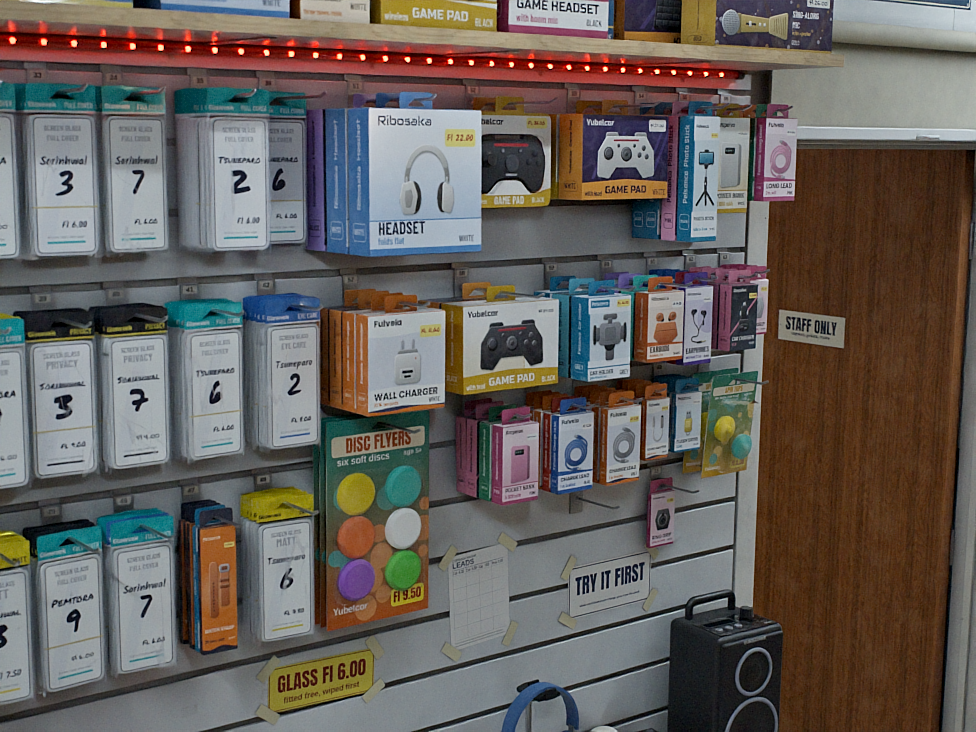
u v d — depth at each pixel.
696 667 2.725
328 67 2.210
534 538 2.610
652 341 2.489
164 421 2.043
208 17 1.842
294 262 2.218
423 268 2.382
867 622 3.821
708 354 2.626
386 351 2.150
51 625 1.979
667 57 2.353
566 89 2.504
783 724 4.082
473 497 2.511
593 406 2.413
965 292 3.541
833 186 3.778
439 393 2.221
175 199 2.085
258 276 2.190
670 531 2.773
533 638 2.624
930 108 3.097
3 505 1.990
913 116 3.065
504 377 2.322
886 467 3.728
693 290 2.581
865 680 3.843
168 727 2.191
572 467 2.460
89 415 1.978
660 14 2.505
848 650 3.878
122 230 1.965
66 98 1.914
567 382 2.593
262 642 2.273
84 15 1.744
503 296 2.409
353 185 2.088
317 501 2.285
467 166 2.155
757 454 2.930
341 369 2.196
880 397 3.723
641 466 2.752
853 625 3.858
